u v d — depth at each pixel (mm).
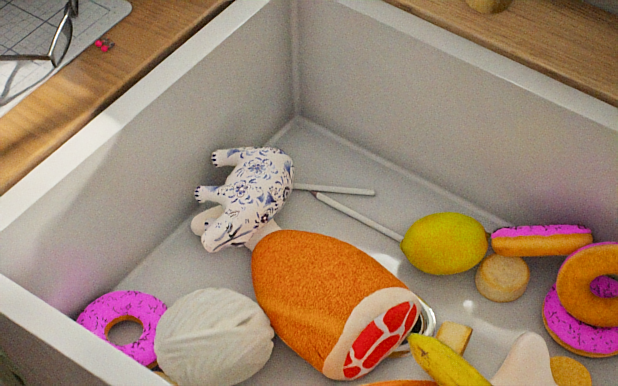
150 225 1119
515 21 1028
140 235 1112
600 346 1060
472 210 1197
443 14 1034
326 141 1257
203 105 1067
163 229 1150
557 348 1093
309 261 1024
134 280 1140
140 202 1071
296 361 1082
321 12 1089
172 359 993
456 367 933
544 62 996
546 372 986
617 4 1028
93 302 1091
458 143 1123
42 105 961
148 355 1052
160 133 1026
